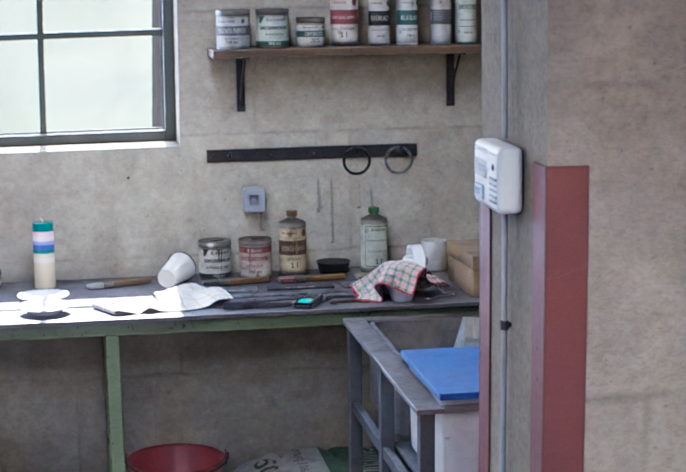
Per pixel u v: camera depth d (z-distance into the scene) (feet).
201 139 16.449
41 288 15.951
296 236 16.354
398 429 13.585
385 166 16.815
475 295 15.322
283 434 17.129
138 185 16.422
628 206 6.235
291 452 16.521
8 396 16.568
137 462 15.806
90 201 16.368
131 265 16.551
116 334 14.715
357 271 16.659
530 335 6.485
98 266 16.495
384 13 16.107
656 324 6.340
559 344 6.274
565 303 6.250
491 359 7.112
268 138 16.562
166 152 16.412
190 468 16.059
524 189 6.482
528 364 6.530
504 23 6.521
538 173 6.243
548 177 6.151
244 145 16.533
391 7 16.539
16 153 16.158
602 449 6.393
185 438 16.959
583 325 6.278
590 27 6.088
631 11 6.104
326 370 17.086
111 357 14.747
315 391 17.106
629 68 6.141
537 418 6.393
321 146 16.644
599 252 6.248
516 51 6.499
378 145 16.741
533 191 6.322
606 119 6.160
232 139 16.502
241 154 16.521
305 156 16.634
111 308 14.729
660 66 6.161
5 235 16.281
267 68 16.437
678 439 6.443
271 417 17.075
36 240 15.878
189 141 16.432
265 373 16.981
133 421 16.834
